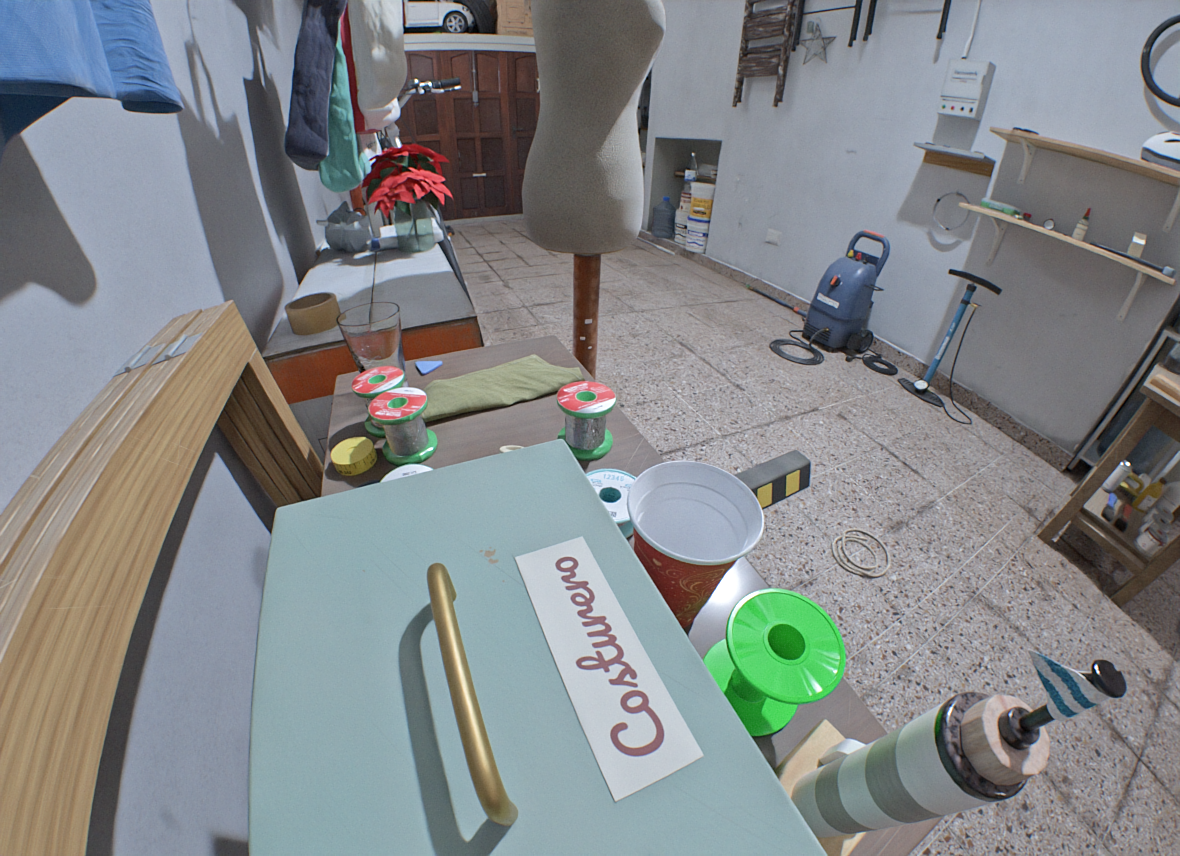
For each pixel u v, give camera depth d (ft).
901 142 5.383
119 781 0.596
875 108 5.535
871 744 0.471
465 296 2.586
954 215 5.052
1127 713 1.971
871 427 5.118
